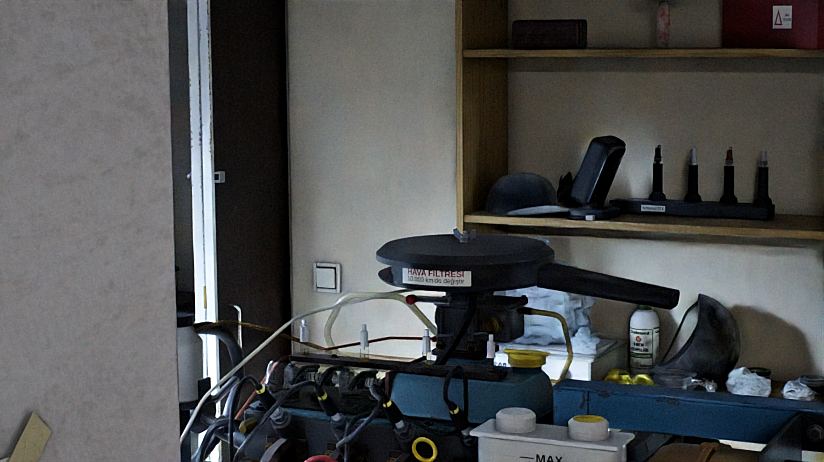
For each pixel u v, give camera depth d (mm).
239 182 4250
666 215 3815
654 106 3940
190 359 2406
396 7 4210
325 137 4349
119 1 803
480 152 3952
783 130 3811
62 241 770
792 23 3494
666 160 3944
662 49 3612
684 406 1702
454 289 2314
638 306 3962
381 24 4235
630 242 4010
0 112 725
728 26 3746
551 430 1658
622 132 3984
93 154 789
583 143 4032
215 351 4211
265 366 4397
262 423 2144
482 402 2220
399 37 4217
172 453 866
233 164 4223
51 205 761
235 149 4227
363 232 4334
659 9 3729
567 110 4039
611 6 3957
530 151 4096
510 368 2310
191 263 5966
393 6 4213
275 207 4391
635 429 1730
